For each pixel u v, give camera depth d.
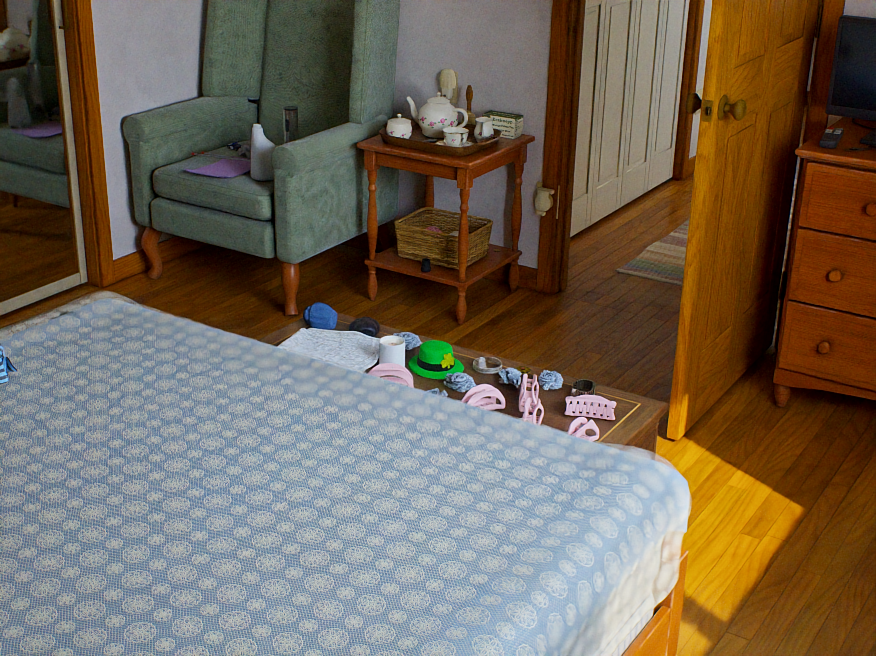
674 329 4.311
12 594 1.758
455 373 2.779
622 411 2.670
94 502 1.987
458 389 2.740
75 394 2.324
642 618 2.205
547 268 4.552
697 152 3.234
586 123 5.020
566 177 4.447
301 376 2.419
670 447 3.533
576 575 1.862
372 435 2.199
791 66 3.651
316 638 1.679
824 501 3.278
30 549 1.862
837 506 3.256
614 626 1.981
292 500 1.999
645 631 2.200
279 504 1.983
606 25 4.960
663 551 2.092
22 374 2.402
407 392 2.354
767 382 3.936
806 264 3.545
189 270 4.746
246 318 4.330
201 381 2.395
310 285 4.627
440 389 2.751
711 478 3.377
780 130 3.706
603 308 4.474
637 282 4.717
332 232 4.359
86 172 4.400
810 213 3.491
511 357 4.073
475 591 1.768
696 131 6.016
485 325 4.312
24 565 1.819
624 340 4.216
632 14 5.147
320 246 4.317
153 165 4.472
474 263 4.422
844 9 3.717
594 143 5.119
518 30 4.319
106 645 1.655
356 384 2.394
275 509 1.969
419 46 4.555
